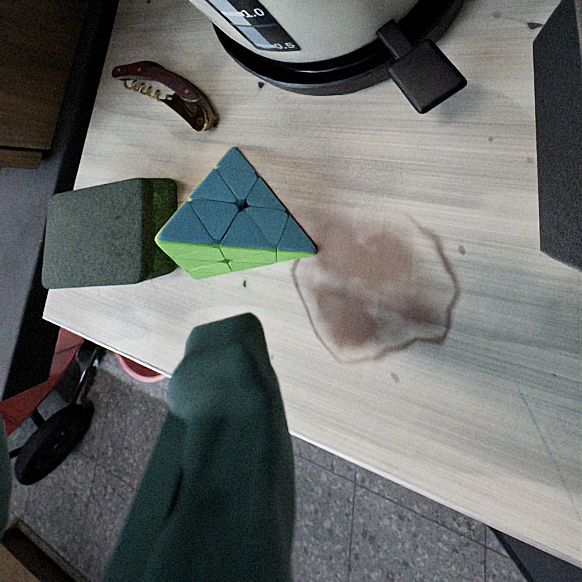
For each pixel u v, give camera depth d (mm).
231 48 233
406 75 162
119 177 275
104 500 1135
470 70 190
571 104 115
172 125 266
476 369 159
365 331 180
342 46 177
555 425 144
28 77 299
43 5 309
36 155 307
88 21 340
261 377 57
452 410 159
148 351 228
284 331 196
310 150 216
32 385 288
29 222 304
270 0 139
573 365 146
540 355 151
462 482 151
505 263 164
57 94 321
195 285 226
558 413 145
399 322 175
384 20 169
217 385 55
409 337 172
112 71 289
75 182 293
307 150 217
